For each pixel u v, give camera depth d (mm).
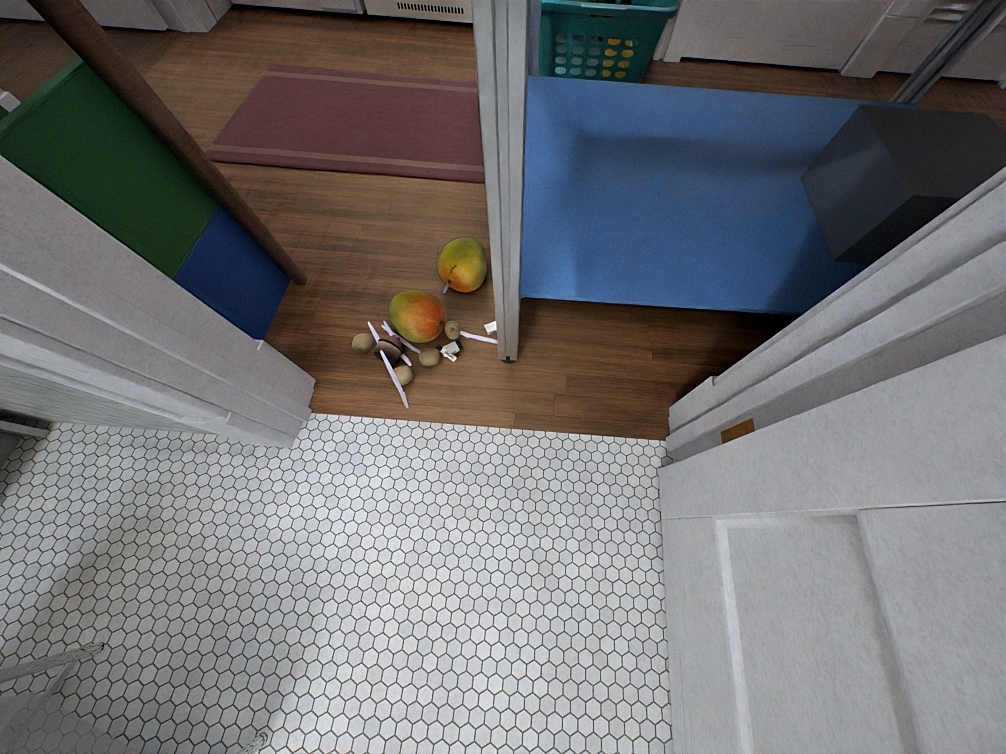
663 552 701
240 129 1225
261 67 1405
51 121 474
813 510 362
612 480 773
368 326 916
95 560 674
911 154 654
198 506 721
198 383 537
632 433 820
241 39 1488
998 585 220
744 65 1549
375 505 734
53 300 366
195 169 645
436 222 1082
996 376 232
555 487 763
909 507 274
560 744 588
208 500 726
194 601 653
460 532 718
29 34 1445
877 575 292
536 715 602
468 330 922
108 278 412
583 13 1184
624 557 710
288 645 630
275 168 1158
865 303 369
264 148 1188
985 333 270
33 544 682
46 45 1415
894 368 335
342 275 983
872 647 299
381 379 855
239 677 609
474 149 1230
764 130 951
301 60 1437
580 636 652
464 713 600
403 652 632
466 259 882
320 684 609
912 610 264
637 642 651
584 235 763
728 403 579
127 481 736
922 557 262
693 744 525
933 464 261
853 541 327
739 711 440
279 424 726
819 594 356
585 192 821
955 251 294
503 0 282
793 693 373
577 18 1211
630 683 625
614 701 614
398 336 900
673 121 954
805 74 1536
